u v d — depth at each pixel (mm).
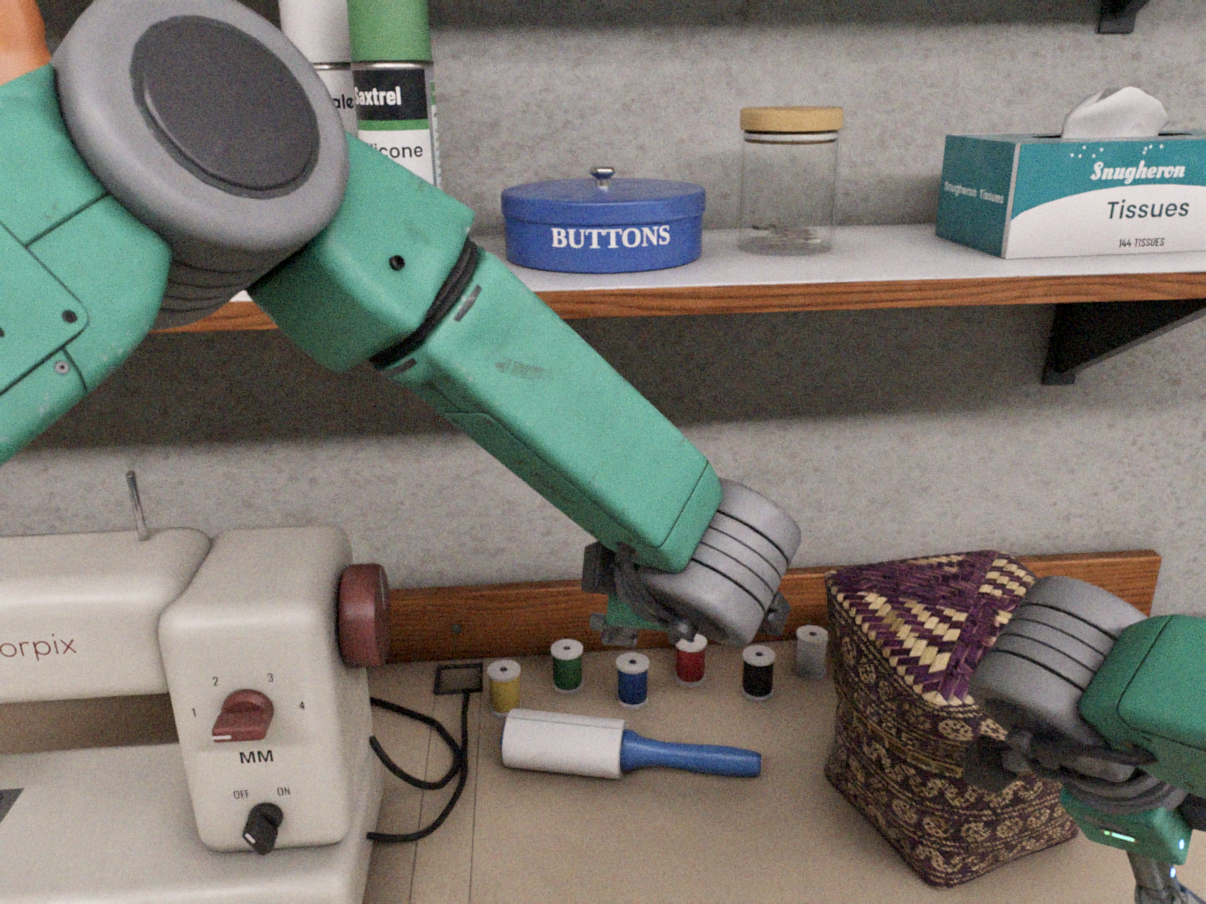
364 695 738
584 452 446
